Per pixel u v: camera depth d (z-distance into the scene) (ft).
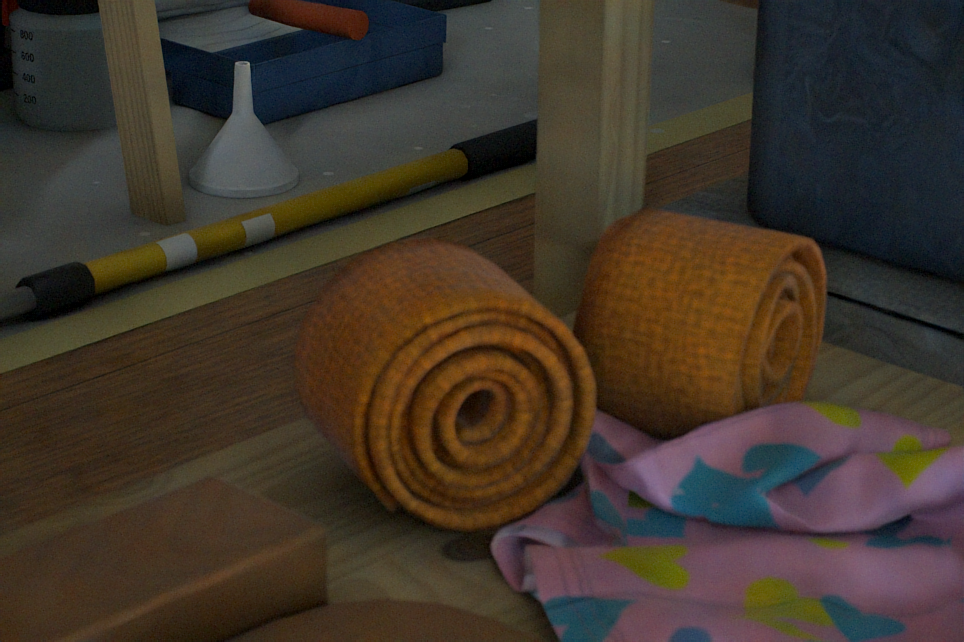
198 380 6.081
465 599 3.551
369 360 3.644
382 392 3.625
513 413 3.729
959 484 3.711
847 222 4.778
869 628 3.462
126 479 5.588
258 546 3.374
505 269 6.778
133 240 6.918
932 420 4.125
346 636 3.299
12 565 3.314
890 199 4.707
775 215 4.875
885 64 4.639
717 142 7.778
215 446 5.749
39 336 6.298
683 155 7.660
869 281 4.702
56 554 3.344
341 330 3.739
